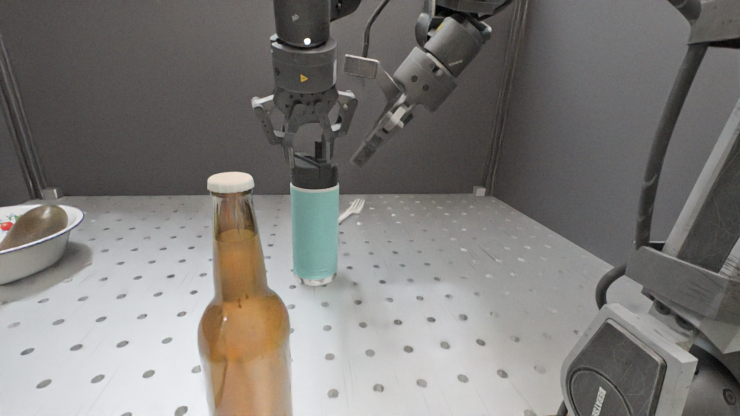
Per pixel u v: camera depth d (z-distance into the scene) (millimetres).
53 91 789
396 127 401
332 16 360
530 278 593
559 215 788
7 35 738
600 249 679
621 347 179
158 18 775
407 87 408
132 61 796
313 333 434
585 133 711
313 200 482
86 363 371
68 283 511
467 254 670
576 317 493
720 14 134
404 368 386
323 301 499
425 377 375
